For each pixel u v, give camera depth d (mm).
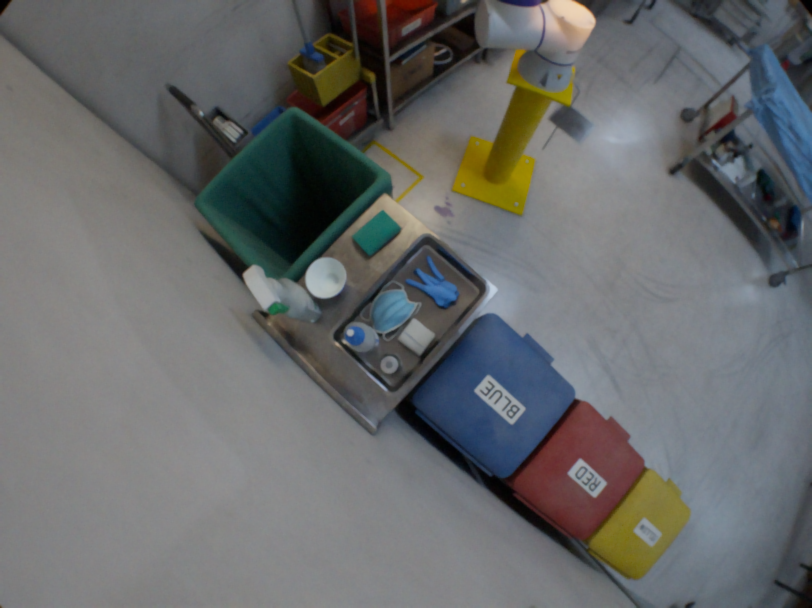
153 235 474
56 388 124
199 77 930
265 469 255
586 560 945
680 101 1782
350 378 677
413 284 688
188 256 566
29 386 105
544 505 805
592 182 1668
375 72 1373
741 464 1419
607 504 794
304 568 180
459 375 853
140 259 363
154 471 152
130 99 759
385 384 660
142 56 675
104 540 88
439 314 691
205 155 1263
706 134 1444
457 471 869
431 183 1665
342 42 1088
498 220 1637
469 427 835
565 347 1550
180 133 1059
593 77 1786
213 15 757
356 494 343
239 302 628
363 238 693
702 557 1335
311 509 254
